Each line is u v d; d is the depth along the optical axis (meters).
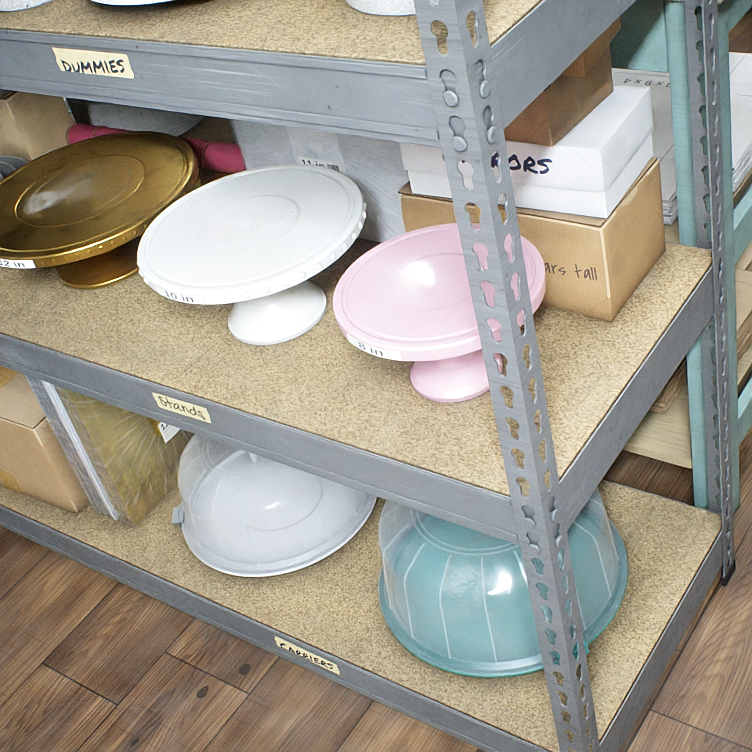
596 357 1.281
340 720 1.678
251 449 1.376
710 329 1.531
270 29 0.979
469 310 1.182
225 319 1.487
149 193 1.547
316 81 0.936
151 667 1.825
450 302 1.199
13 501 2.019
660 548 1.649
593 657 1.531
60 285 1.640
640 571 1.625
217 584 1.770
